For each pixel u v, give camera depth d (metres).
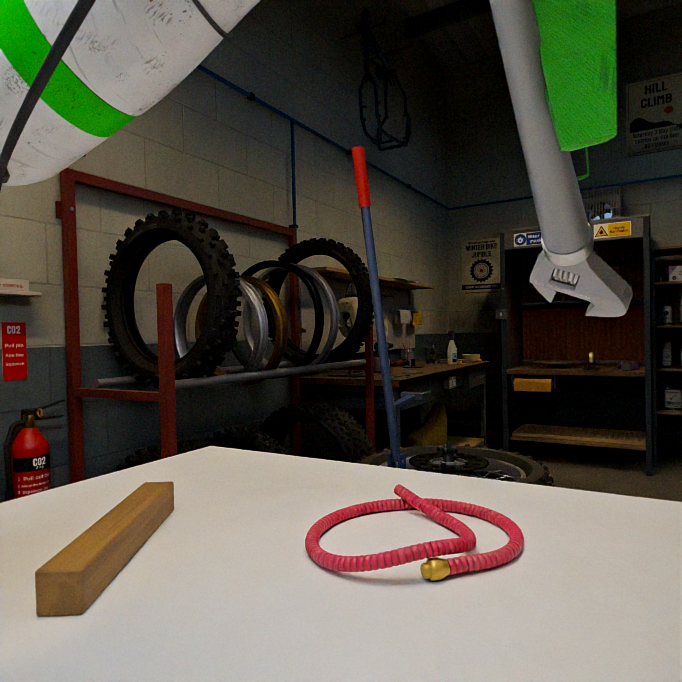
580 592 0.522
